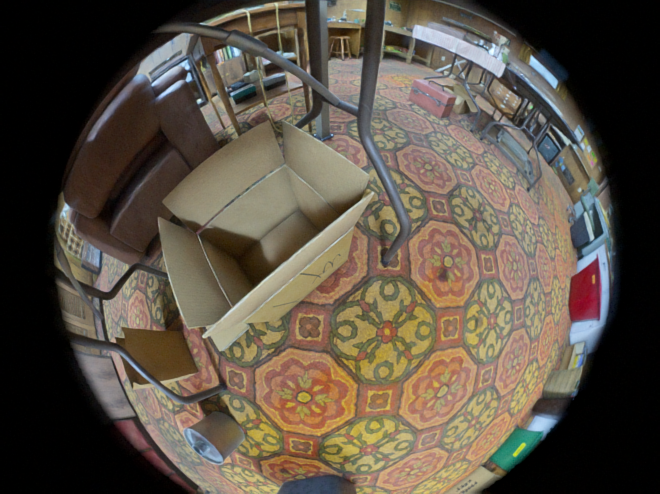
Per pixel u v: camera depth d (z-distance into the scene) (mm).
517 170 841
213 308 245
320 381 440
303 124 399
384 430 360
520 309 478
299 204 579
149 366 217
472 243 597
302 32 300
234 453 272
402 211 344
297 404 406
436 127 903
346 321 509
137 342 224
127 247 397
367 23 86
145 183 343
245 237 521
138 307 476
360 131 272
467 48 310
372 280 553
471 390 382
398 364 455
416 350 468
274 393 418
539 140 1075
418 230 615
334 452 324
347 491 164
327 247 328
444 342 470
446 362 443
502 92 1157
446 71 1947
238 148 307
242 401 394
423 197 670
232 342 469
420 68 1892
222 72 1062
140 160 341
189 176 261
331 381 440
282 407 399
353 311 519
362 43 1786
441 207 655
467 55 361
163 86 175
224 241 457
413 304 522
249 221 485
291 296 409
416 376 435
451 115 1028
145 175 342
